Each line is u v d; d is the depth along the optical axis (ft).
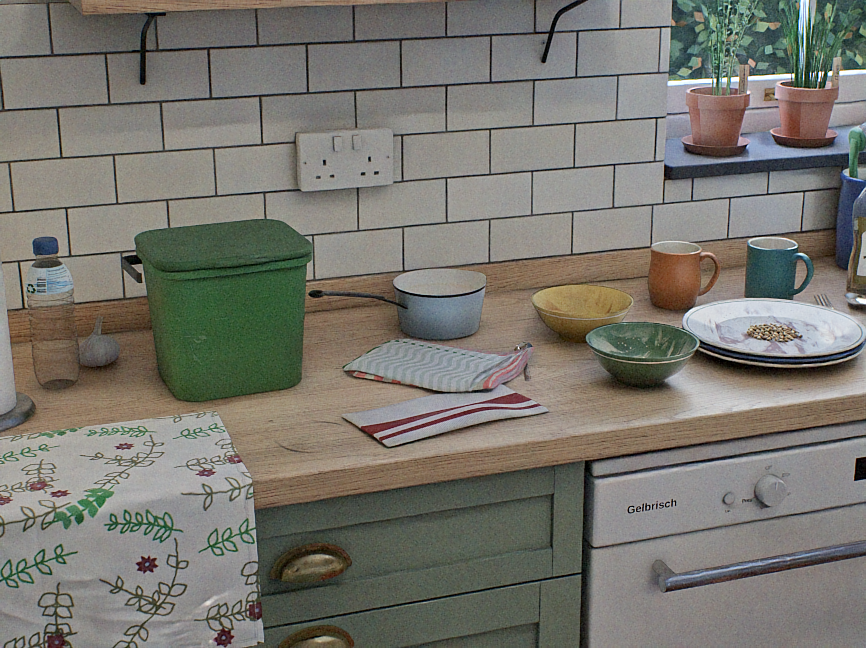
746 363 6.448
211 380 6.179
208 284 6.015
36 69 6.630
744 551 6.362
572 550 6.082
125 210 6.965
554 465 5.926
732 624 6.466
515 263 7.726
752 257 7.469
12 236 6.825
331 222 7.331
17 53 6.582
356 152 7.147
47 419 6.018
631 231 7.926
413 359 6.589
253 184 7.135
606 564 6.134
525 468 5.804
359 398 6.233
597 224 7.843
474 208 7.571
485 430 5.875
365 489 5.590
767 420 6.132
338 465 5.543
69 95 6.713
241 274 6.059
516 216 7.686
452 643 6.055
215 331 6.105
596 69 7.561
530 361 6.680
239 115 7.008
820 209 8.294
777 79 8.788
